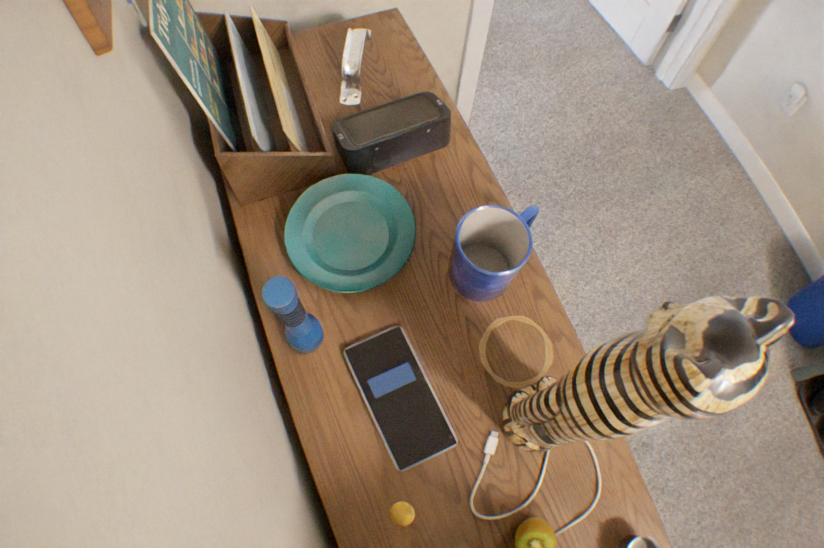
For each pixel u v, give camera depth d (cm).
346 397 54.8
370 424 53.7
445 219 63.5
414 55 74.5
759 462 126.5
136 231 29.5
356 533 49.1
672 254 152.7
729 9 141.0
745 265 151.8
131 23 42.6
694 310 23.1
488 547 48.7
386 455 52.5
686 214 158.7
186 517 21.4
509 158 165.0
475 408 54.6
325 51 74.6
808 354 139.6
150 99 43.3
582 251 152.4
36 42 20.5
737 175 166.1
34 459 12.4
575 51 186.4
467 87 137.0
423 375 55.0
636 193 161.2
